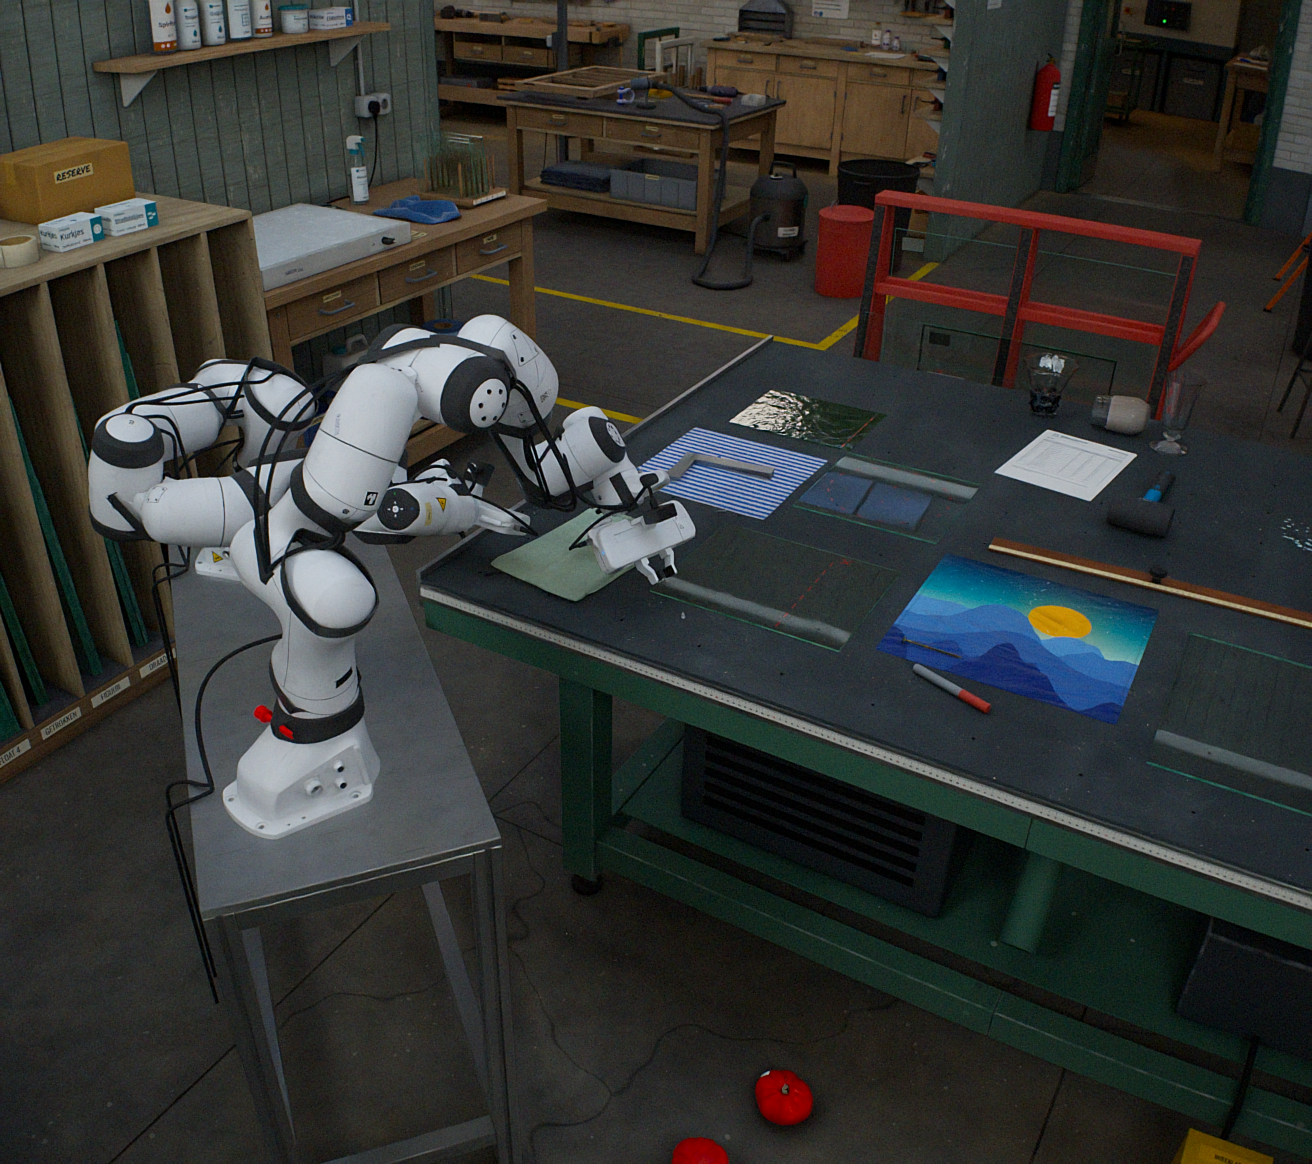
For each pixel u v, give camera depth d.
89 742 3.001
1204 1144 1.846
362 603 1.490
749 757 2.362
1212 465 2.587
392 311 4.738
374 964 2.417
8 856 2.637
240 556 1.560
